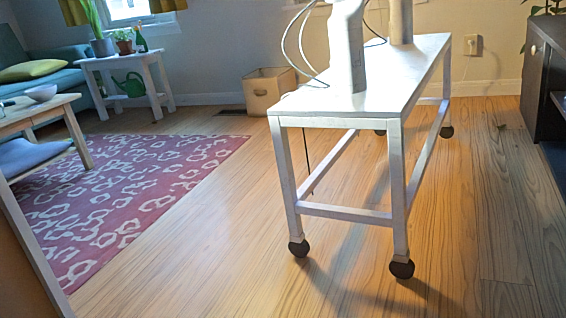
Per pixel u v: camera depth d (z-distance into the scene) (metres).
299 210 1.145
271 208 1.540
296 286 1.125
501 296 0.985
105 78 3.197
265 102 2.576
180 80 3.172
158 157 2.226
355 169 1.739
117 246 1.448
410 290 1.047
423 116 2.210
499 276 1.046
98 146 2.577
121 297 1.193
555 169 1.275
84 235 1.555
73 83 3.115
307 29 2.608
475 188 1.454
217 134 2.455
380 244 1.240
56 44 3.498
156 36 3.071
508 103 2.198
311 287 1.112
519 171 1.518
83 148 2.165
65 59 3.247
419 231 1.271
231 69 2.954
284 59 2.762
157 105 2.937
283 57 2.758
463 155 1.708
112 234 1.530
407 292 1.042
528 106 1.609
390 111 0.886
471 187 1.465
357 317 0.991
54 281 0.712
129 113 3.286
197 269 1.262
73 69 3.161
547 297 0.961
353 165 1.778
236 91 3.023
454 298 1.001
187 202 1.689
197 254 1.336
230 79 2.996
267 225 1.435
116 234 1.526
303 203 1.148
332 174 1.728
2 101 2.207
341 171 1.741
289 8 2.544
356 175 1.686
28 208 1.863
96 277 1.302
